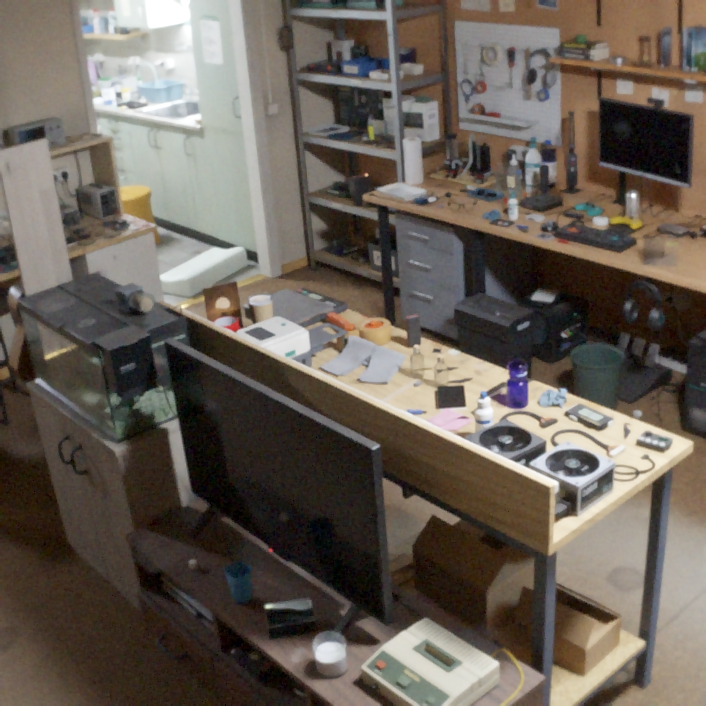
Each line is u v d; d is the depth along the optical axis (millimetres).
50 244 3299
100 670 3118
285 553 2712
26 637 3281
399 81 5161
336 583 2551
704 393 4045
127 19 7236
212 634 2844
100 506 3216
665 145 4177
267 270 6253
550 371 4813
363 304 5743
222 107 6142
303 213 6274
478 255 4722
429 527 3012
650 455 2491
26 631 3311
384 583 2378
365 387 2952
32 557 3710
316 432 2367
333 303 3480
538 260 5395
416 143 5166
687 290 4707
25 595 3496
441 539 2965
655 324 4002
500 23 5010
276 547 2741
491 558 2833
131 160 7330
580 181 4984
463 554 2894
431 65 5492
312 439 2392
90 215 5134
